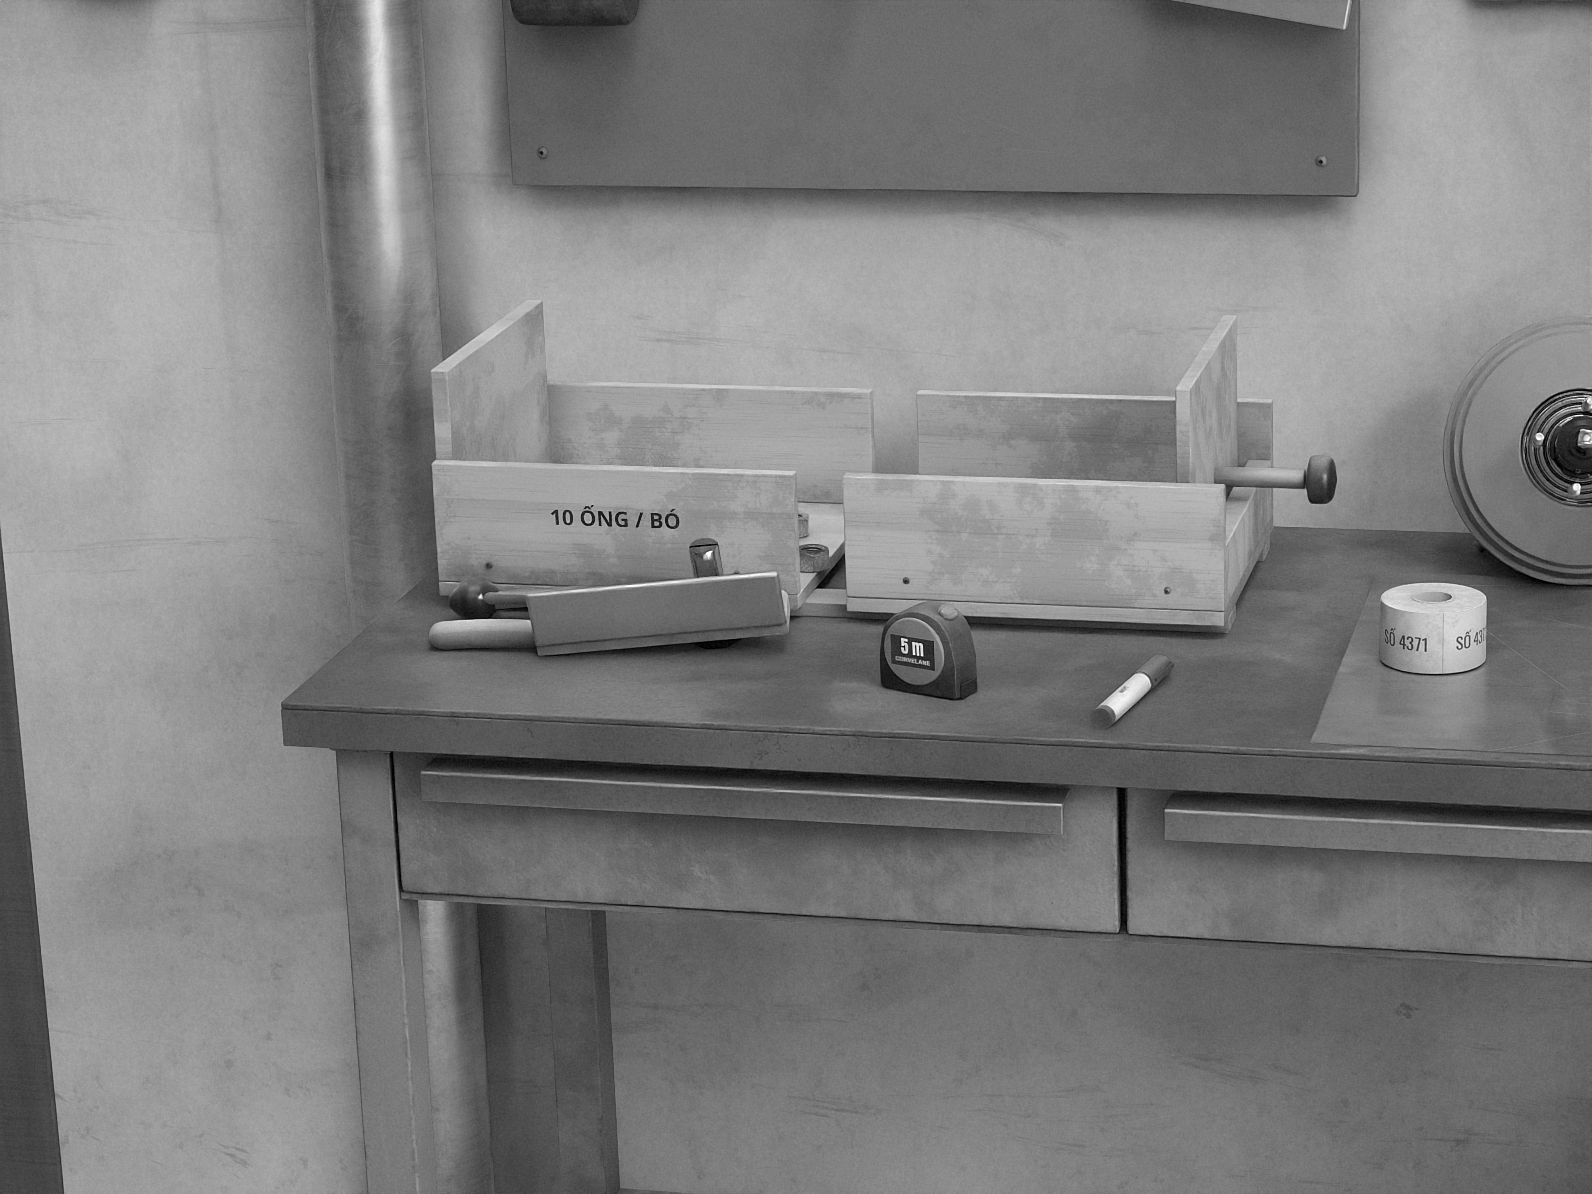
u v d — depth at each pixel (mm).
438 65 3621
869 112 3495
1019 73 3453
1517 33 3380
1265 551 3428
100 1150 4037
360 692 3171
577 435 3592
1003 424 3493
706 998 3823
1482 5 3381
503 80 3610
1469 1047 3650
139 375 3781
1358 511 3532
